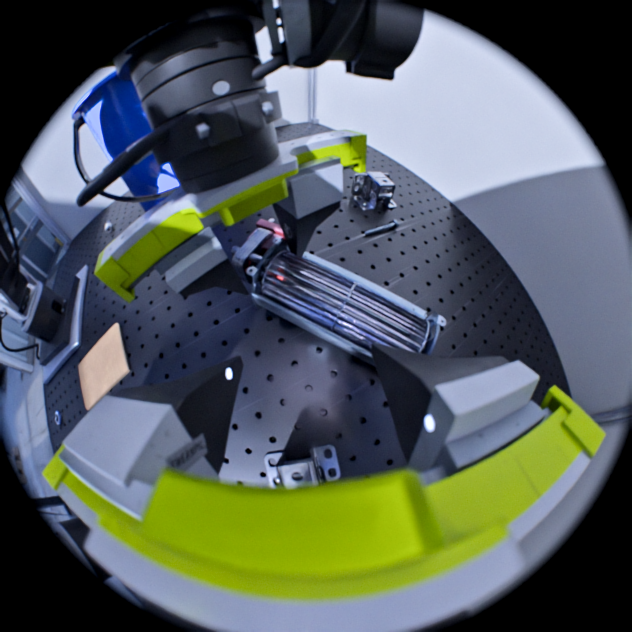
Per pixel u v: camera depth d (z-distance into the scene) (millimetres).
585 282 105
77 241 276
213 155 58
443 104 158
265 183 79
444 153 236
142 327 192
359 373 181
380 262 227
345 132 100
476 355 189
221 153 58
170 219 80
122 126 86
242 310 202
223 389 81
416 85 160
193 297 207
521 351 188
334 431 162
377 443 162
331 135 98
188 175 64
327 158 98
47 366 145
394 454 153
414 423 56
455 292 216
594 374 100
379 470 148
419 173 315
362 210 262
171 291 210
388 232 247
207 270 108
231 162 64
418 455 51
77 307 189
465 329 199
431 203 284
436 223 263
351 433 162
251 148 63
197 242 100
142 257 82
